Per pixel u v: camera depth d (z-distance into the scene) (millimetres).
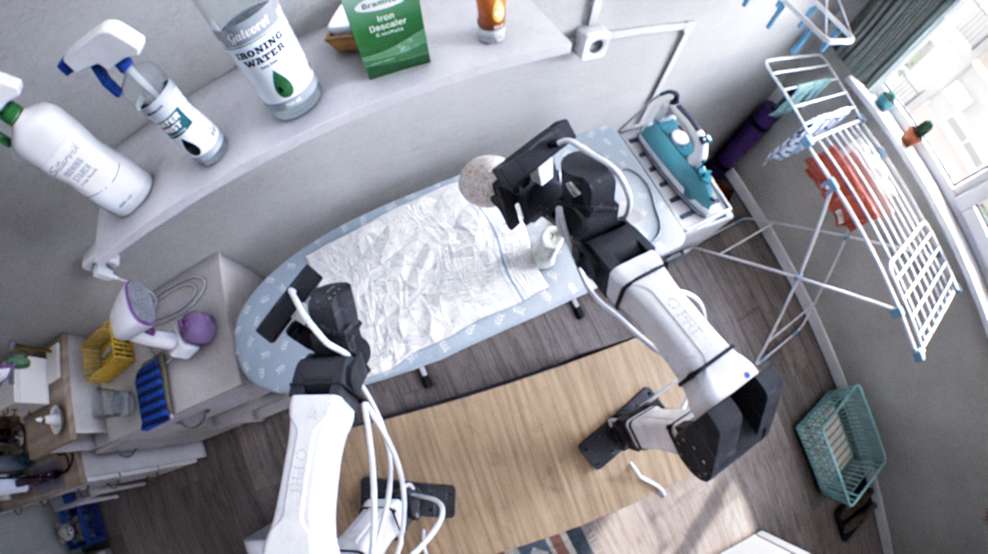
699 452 293
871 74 808
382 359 680
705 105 1238
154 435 757
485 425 670
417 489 611
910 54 627
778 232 1691
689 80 1023
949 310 803
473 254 750
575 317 1640
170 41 317
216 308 740
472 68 406
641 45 787
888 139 888
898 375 1106
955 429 789
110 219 339
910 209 815
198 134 315
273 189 718
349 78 401
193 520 1247
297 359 675
